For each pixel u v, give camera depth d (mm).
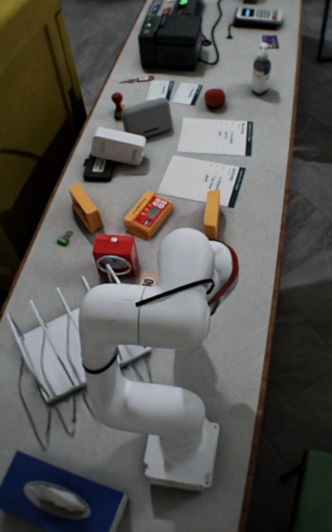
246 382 1066
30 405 1066
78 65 3297
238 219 1311
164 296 645
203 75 1661
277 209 1321
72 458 997
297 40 1754
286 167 1403
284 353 2072
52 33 1501
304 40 3312
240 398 1047
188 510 927
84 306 664
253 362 1090
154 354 1117
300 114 2880
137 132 1474
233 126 1508
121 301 651
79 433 1026
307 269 2291
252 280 1206
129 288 667
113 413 764
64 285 1233
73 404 1063
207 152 1452
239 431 1008
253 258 1241
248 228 1293
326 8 2847
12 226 1665
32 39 1440
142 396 773
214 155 1446
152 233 1297
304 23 3437
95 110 1595
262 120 1518
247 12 1810
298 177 2606
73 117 1782
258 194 1354
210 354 1108
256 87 1558
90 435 1023
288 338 2109
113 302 651
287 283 2257
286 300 2210
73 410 1055
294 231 2415
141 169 1433
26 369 1114
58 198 1393
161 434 773
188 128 1515
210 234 1241
